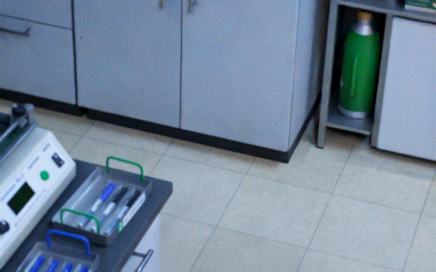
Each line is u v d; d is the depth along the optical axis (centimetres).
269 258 342.9
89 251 218.4
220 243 347.5
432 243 353.6
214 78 368.9
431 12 358.6
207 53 364.8
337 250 348.0
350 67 381.0
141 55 373.0
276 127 371.4
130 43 371.8
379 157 391.9
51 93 392.5
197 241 347.7
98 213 226.9
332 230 356.2
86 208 227.9
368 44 375.7
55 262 212.9
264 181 376.0
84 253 214.3
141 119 386.6
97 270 213.9
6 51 389.1
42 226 224.0
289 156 385.3
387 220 362.2
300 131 394.8
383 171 384.9
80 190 231.2
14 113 224.2
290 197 369.4
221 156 386.8
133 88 380.8
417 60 366.9
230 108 373.1
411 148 384.7
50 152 231.5
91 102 389.3
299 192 372.0
